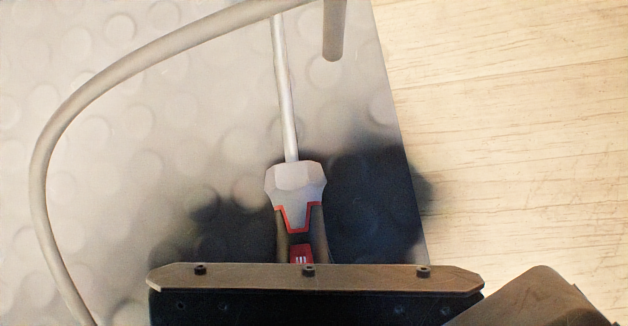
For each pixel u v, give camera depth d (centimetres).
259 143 28.9
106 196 30.4
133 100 30.2
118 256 30.2
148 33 30.1
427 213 27.6
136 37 30.2
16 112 31.5
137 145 30.1
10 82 31.6
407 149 27.9
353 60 28.0
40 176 13.5
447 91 27.6
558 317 8.2
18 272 31.3
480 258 27.1
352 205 27.9
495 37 27.2
